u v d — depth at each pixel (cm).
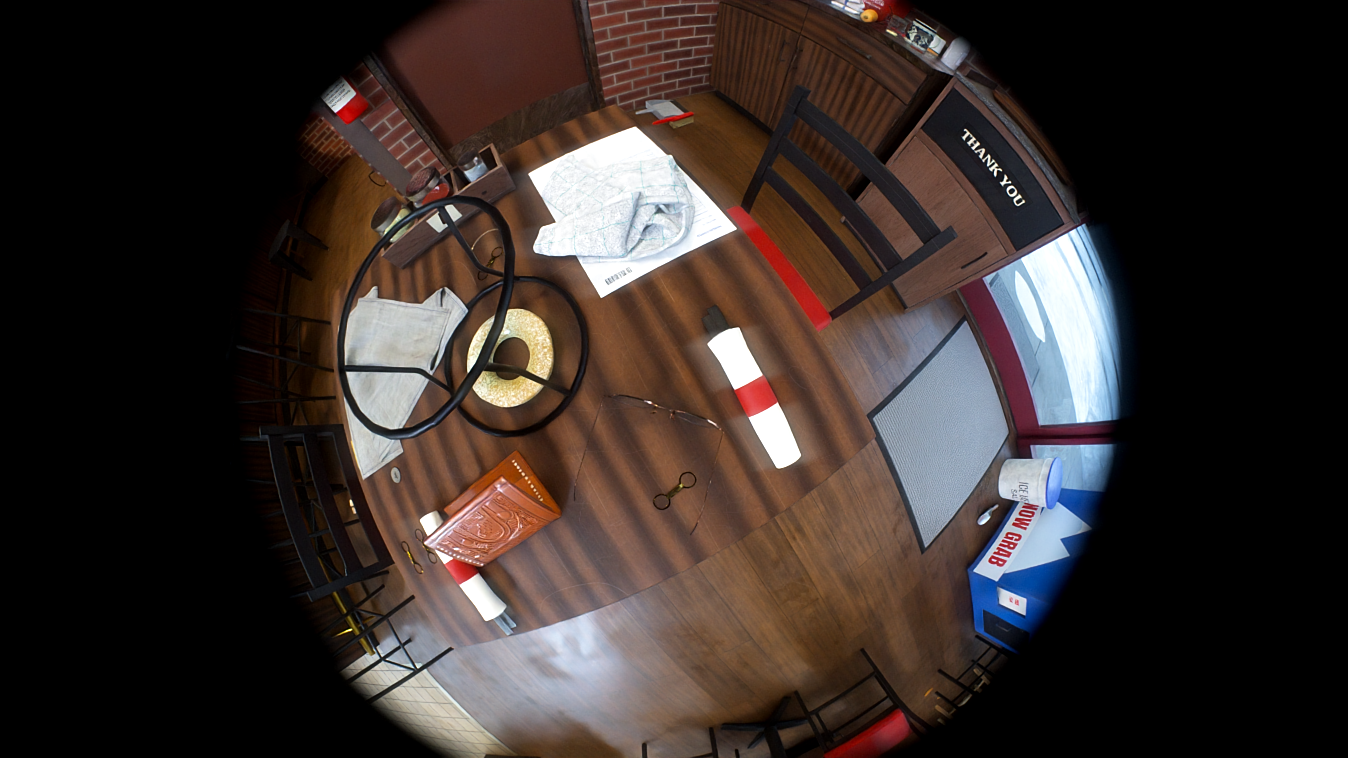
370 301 33.9
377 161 71.7
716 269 35.6
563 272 35.2
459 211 34.5
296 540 21.3
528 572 29.2
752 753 74.1
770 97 103.9
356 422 31.2
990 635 65.2
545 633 90.4
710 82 126.1
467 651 85.0
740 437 32.4
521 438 31.9
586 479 31.4
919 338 114.0
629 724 80.4
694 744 77.1
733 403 33.0
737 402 33.0
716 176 125.1
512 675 84.0
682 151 127.9
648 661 89.4
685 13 77.2
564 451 31.8
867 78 58.6
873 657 86.9
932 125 51.2
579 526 30.5
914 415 107.2
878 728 40.8
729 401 33.0
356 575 30.4
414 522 29.4
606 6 62.4
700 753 75.1
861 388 109.6
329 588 22.5
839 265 118.5
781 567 97.8
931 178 65.6
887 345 112.9
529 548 29.8
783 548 99.1
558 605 28.5
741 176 125.6
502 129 109.7
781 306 34.9
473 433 31.8
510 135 116.3
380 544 41.5
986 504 100.1
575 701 82.7
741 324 34.5
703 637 92.1
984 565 81.7
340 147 122.7
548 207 37.0
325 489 34.4
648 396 33.0
